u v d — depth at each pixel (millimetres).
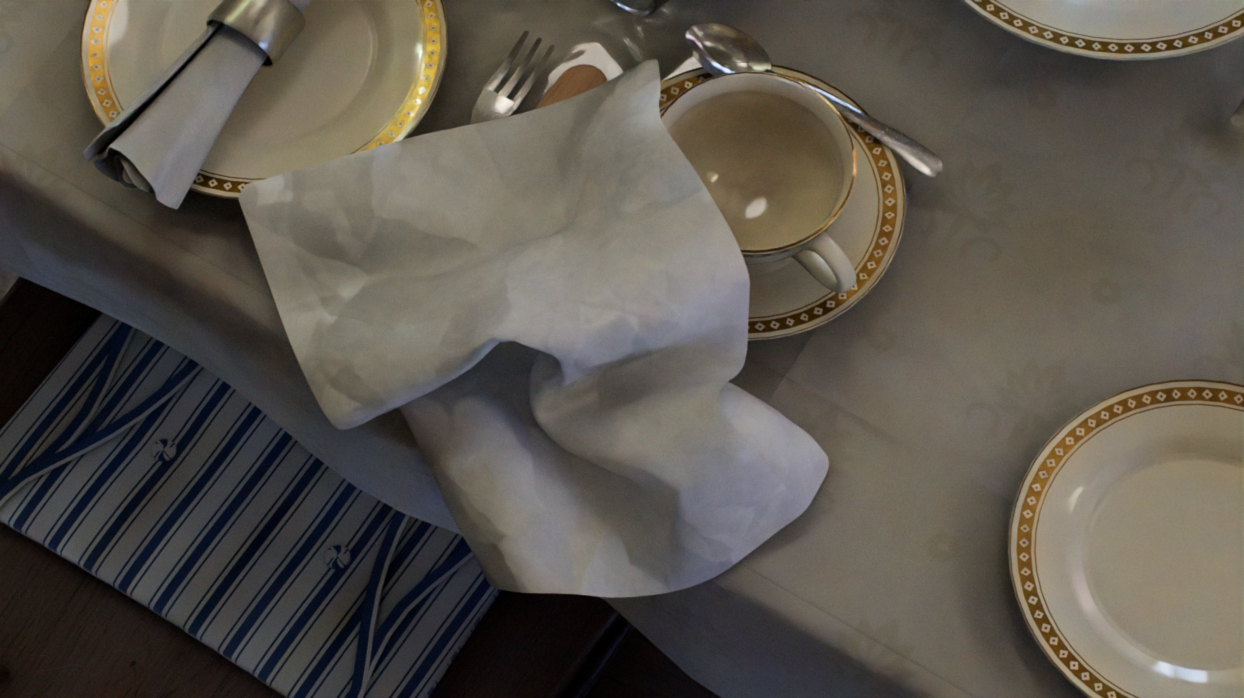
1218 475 1037
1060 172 1097
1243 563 1025
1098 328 1073
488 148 1083
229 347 1153
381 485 1196
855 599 1033
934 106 1108
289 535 1321
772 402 1061
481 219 1068
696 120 1054
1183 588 1021
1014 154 1100
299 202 1060
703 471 995
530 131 1088
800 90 1032
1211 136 1103
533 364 1054
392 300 1049
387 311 1044
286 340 1081
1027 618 1006
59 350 1380
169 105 1051
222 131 1089
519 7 1124
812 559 1038
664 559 1030
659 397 1018
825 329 1073
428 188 1067
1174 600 1019
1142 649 1012
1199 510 1032
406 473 1153
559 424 1028
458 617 1308
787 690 1116
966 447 1055
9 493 1328
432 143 1076
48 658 1322
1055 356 1069
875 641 1027
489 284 1026
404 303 1044
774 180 1069
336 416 1038
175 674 1319
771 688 1125
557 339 987
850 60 1116
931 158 1077
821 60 1116
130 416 1339
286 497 1326
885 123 1105
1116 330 1073
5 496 1328
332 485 1328
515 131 1088
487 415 1044
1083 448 1033
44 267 1233
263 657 1301
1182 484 1036
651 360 1032
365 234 1062
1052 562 1017
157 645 1324
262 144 1086
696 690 1772
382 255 1067
